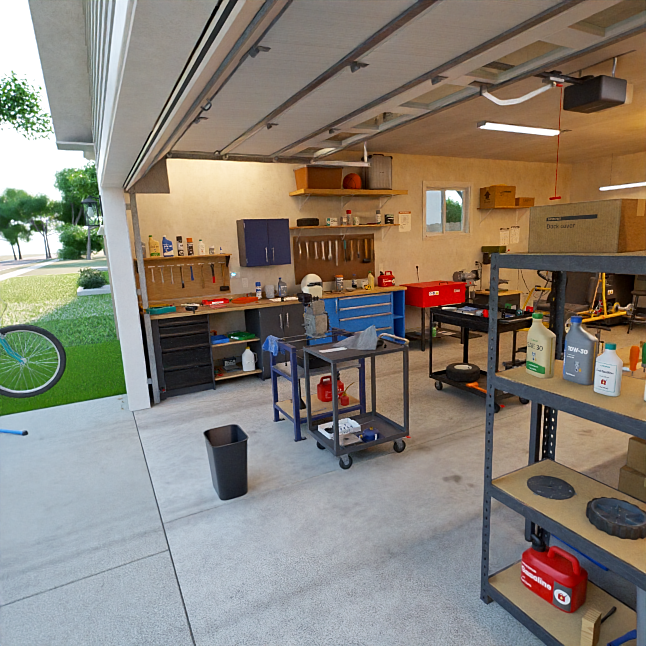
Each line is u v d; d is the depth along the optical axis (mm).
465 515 2520
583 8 1791
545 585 1776
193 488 2919
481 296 6996
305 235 5678
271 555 2265
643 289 7062
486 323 3825
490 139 5458
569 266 1390
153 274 4889
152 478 3067
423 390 4581
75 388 5090
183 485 2961
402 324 6158
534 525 2274
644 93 3832
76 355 6706
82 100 4199
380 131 3723
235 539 2399
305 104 2902
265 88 2568
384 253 6281
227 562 2228
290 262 5336
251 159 4581
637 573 1323
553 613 1734
